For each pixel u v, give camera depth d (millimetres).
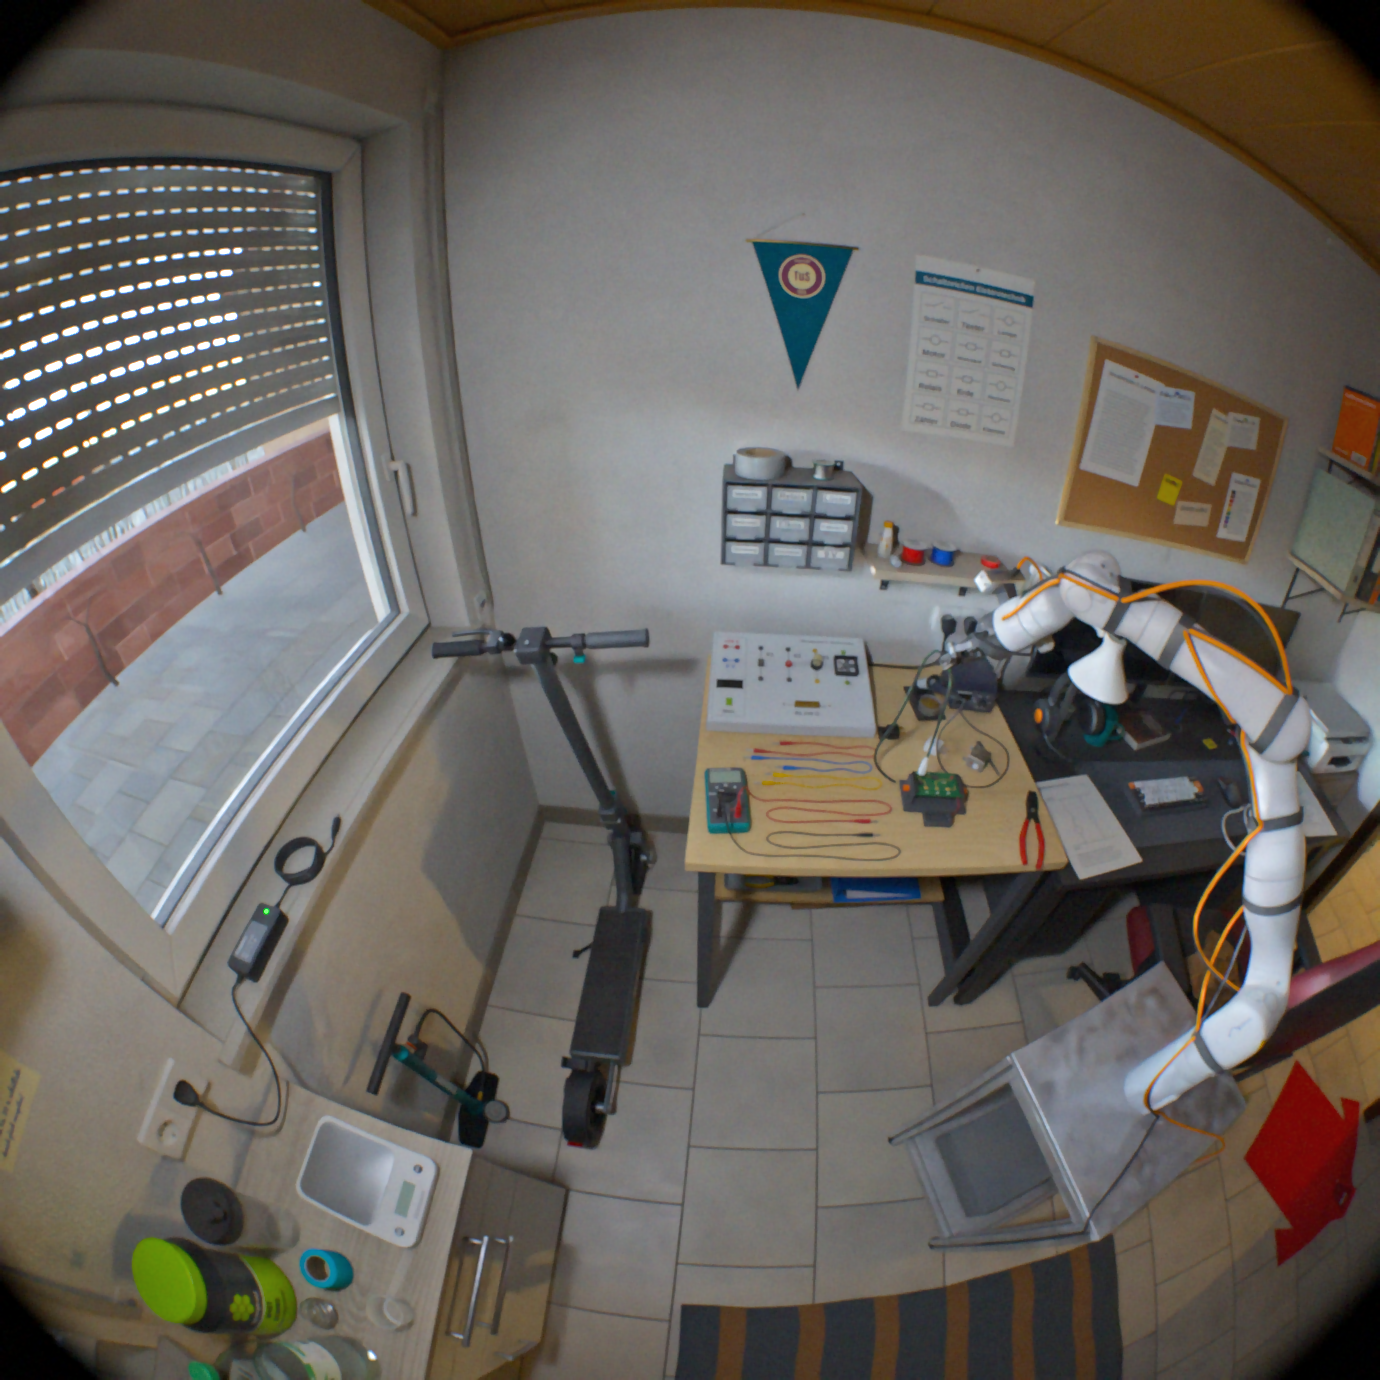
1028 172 754
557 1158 1119
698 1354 662
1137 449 1087
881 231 915
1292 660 1353
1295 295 672
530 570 1488
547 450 1287
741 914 1781
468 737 1449
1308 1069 829
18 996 211
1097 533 1251
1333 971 412
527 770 1922
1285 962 393
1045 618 668
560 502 1367
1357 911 1236
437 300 1020
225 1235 266
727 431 1232
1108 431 1079
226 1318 174
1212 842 1004
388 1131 564
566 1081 1183
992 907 1466
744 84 733
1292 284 656
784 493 1169
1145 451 1084
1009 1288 689
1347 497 822
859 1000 1506
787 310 1046
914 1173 1045
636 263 1011
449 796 1338
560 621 1577
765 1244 926
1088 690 938
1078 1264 679
